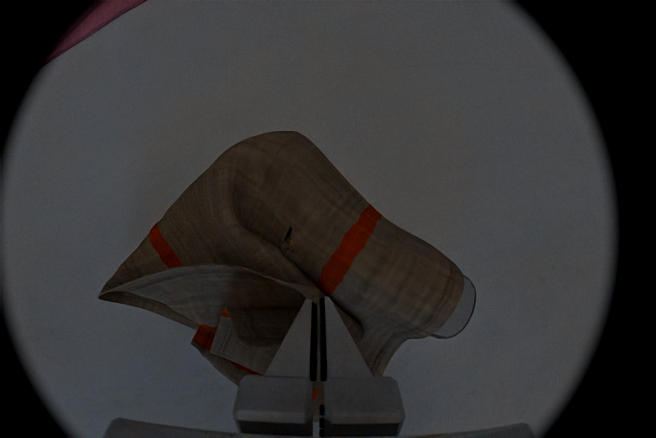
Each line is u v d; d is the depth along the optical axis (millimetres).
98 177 176
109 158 176
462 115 166
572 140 163
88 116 176
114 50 174
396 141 168
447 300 128
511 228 167
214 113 172
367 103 168
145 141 174
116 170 176
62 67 176
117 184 176
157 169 175
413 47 166
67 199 178
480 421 171
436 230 169
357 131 169
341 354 78
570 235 165
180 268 134
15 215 180
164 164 174
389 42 167
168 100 173
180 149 174
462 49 165
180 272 138
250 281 140
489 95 165
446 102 166
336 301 154
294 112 170
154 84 173
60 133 177
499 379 169
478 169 167
